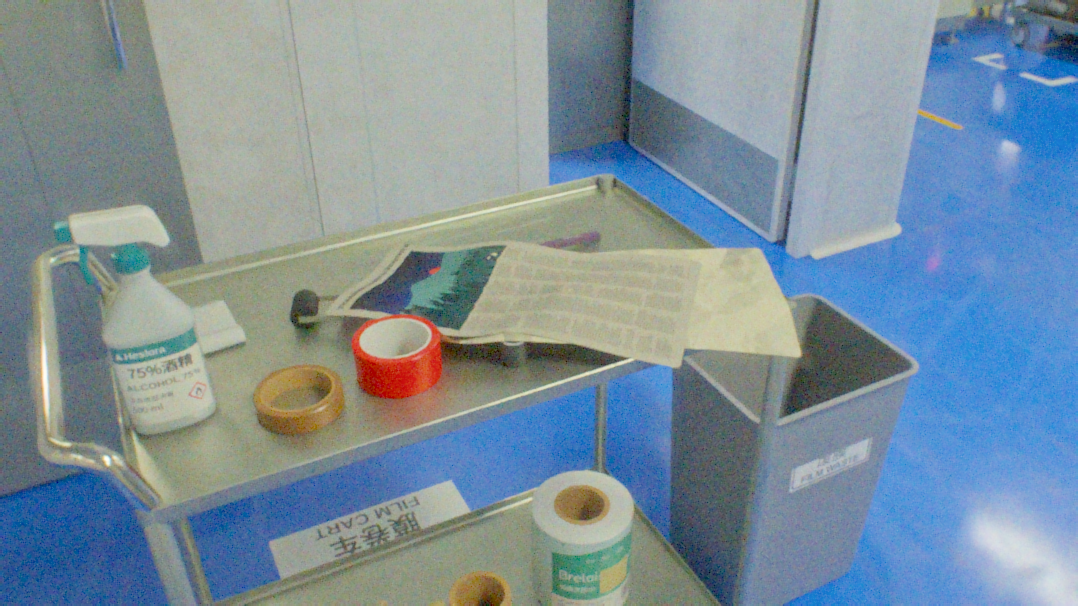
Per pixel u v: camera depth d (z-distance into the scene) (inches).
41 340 37.95
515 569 64.62
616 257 49.64
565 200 57.96
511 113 88.67
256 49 74.94
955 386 93.91
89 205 72.92
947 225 124.92
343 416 39.66
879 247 119.73
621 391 93.97
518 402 39.70
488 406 39.01
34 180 70.14
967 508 78.98
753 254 49.98
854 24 103.47
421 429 37.90
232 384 41.73
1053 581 71.89
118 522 78.76
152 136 72.70
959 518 77.98
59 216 72.24
